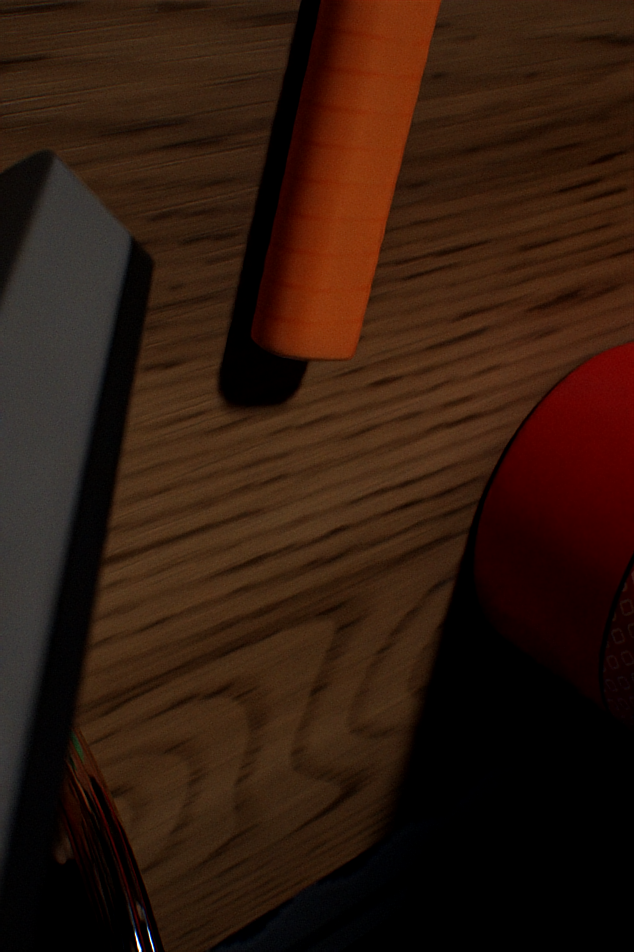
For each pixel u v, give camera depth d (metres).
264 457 0.206
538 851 0.084
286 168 0.176
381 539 0.236
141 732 0.215
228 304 0.186
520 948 0.080
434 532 0.247
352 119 0.169
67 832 0.097
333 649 0.242
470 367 0.231
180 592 0.207
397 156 0.177
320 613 0.234
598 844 0.081
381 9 0.164
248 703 0.232
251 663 0.227
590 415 0.241
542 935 0.080
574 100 0.217
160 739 0.220
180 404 0.189
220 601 0.214
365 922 1.819
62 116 0.155
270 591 0.222
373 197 0.177
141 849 0.230
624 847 0.080
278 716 0.240
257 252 0.185
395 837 1.764
